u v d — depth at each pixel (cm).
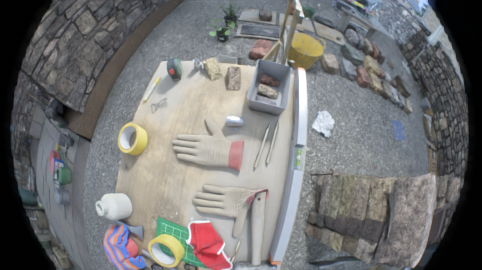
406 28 130.2
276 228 32.2
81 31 54.8
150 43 162.7
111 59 121.8
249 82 46.4
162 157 39.1
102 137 118.1
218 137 39.4
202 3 200.5
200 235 29.7
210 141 39.0
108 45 106.6
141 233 29.9
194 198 35.6
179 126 42.0
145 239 30.5
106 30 92.6
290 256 85.2
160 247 29.8
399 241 15.3
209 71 46.2
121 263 18.4
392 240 18.9
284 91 42.6
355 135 116.7
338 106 126.2
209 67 46.1
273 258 25.6
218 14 179.6
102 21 77.1
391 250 16.1
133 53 159.1
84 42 67.5
